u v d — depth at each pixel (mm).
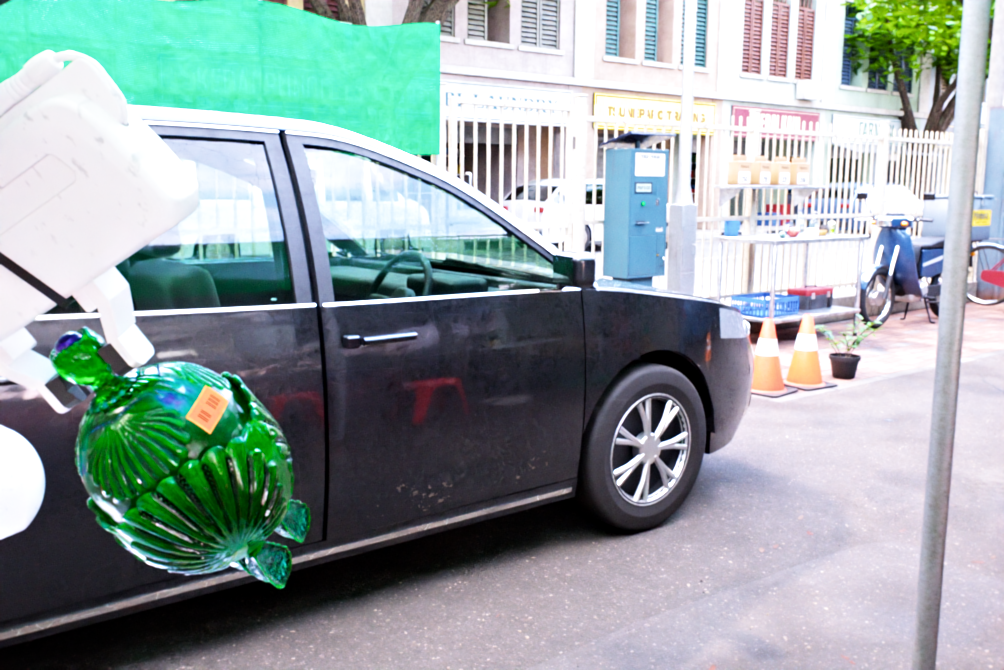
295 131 2616
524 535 3364
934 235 9037
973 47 1759
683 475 3488
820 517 3566
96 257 413
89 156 394
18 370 452
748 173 7534
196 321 2291
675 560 3146
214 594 2866
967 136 1784
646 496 3378
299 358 2457
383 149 2759
